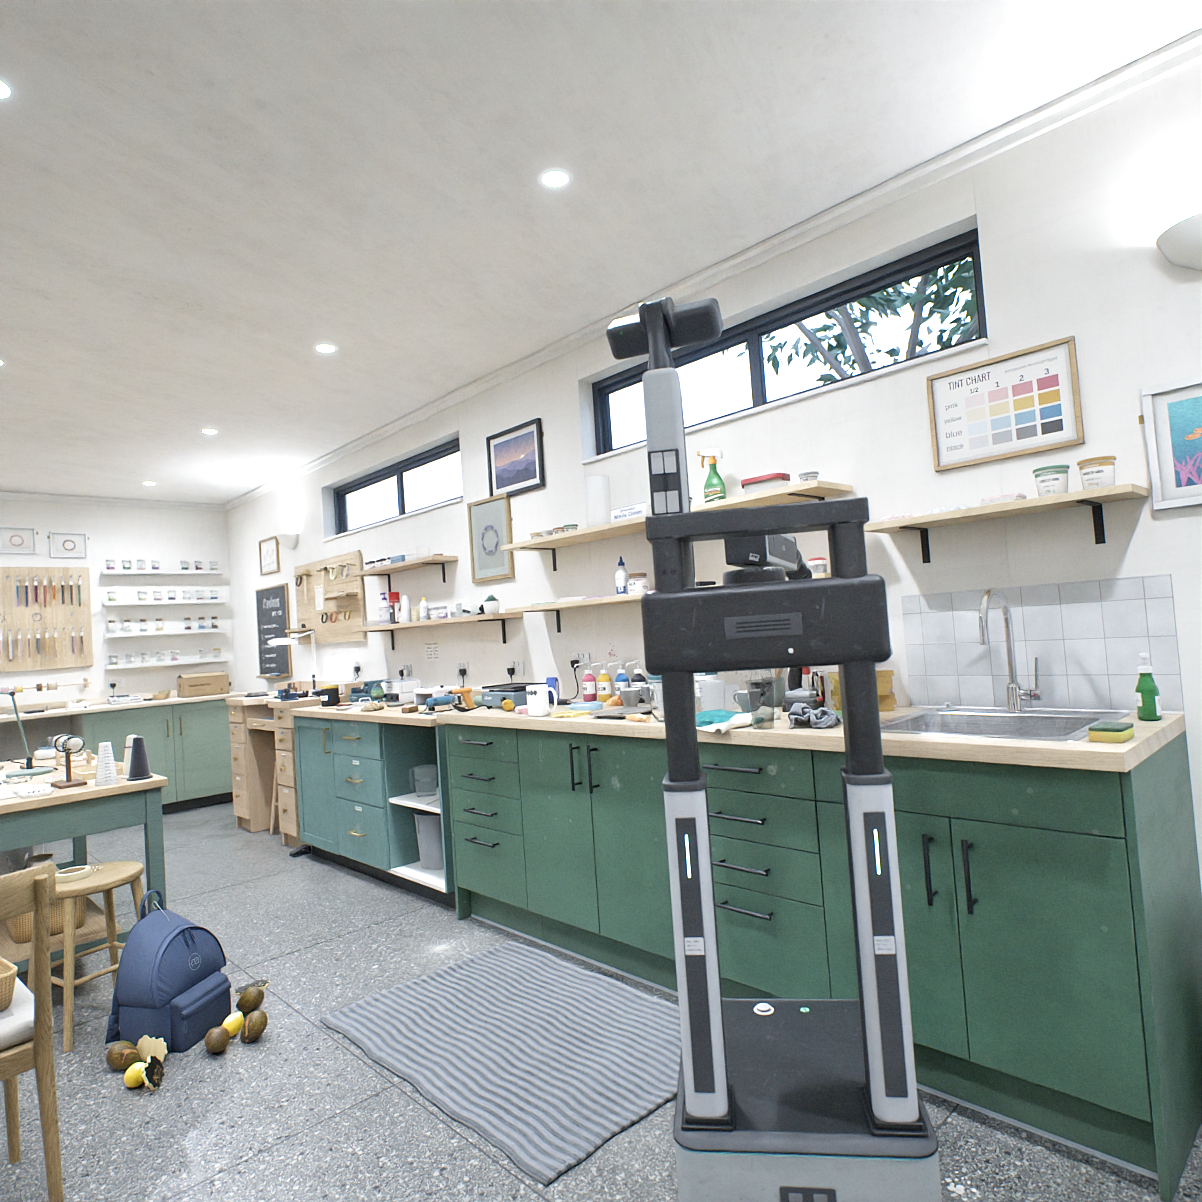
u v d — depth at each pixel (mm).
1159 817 1714
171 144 2062
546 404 3782
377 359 3722
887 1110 1416
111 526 6424
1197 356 1948
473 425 4230
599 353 3507
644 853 2568
